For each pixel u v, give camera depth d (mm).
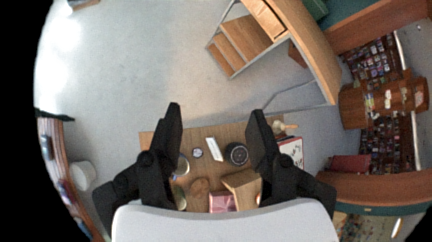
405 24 691
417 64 1358
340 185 1459
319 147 2218
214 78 1419
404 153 1925
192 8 1440
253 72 1726
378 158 2899
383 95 2281
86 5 496
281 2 711
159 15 1181
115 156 685
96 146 576
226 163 562
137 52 1000
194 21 1423
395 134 2800
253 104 1615
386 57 3449
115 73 838
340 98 3095
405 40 1768
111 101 778
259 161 77
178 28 1295
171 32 1241
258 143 82
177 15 1311
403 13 603
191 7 1434
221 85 1446
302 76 2338
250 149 95
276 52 2081
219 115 1358
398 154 2206
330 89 774
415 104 1239
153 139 62
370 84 4346
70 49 427
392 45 2903
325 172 1944
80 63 554
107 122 715
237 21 1153
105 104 733
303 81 2319
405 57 2271
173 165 65
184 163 460
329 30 1526
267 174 72
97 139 603
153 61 1089
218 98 1395
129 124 851
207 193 473
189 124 1173
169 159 61
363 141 4089
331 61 915
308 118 2171
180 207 337
